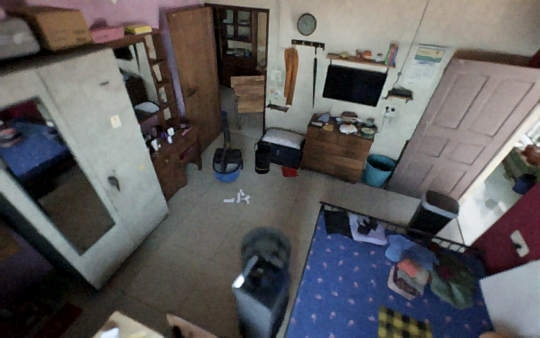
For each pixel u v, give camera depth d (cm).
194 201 315.4
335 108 339.9
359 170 335.9
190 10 286.8
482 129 256.3
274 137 363.5
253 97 442.0
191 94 326.0
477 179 292.1
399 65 280.8
